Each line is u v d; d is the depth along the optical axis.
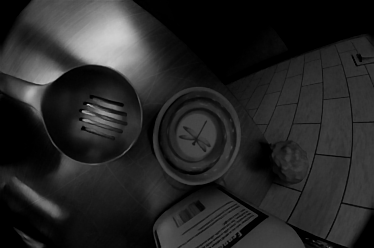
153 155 0.126
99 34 0.102
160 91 0.130
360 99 0.104
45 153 0.080
